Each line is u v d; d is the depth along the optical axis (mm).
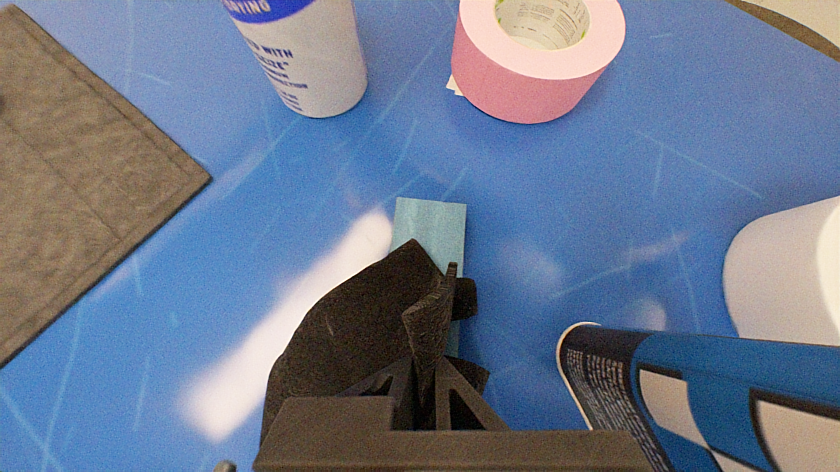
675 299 201
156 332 187
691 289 204
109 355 182
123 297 193
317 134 232
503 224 214
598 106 247
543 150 233
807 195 228
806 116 250
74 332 186
